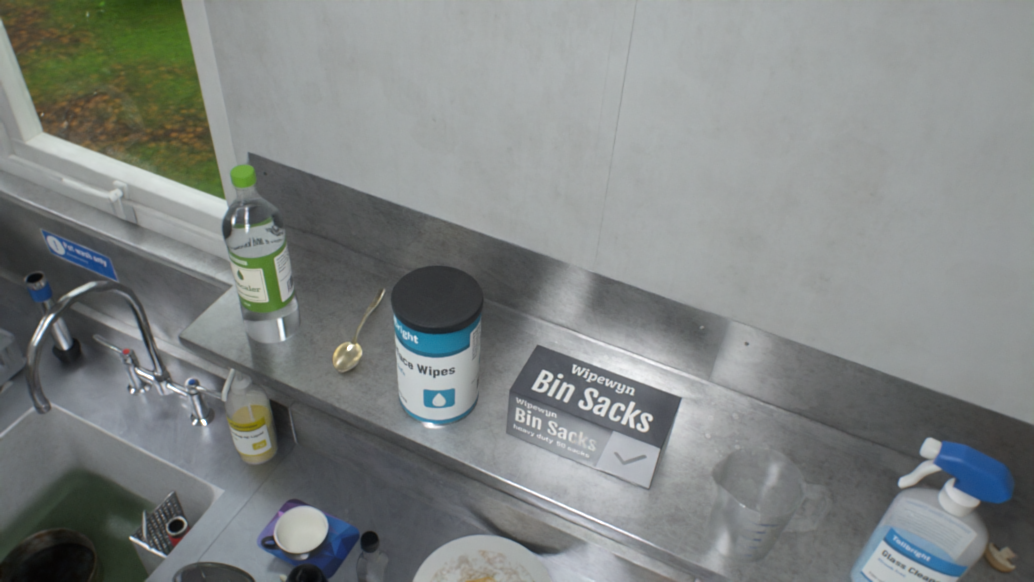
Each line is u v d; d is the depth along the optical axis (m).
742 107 0.887
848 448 1.101
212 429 1.783
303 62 1.128
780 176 0.916
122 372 1.886
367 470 1.700
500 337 1.233
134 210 1.613
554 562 1.593
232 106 1.246
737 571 0.973
